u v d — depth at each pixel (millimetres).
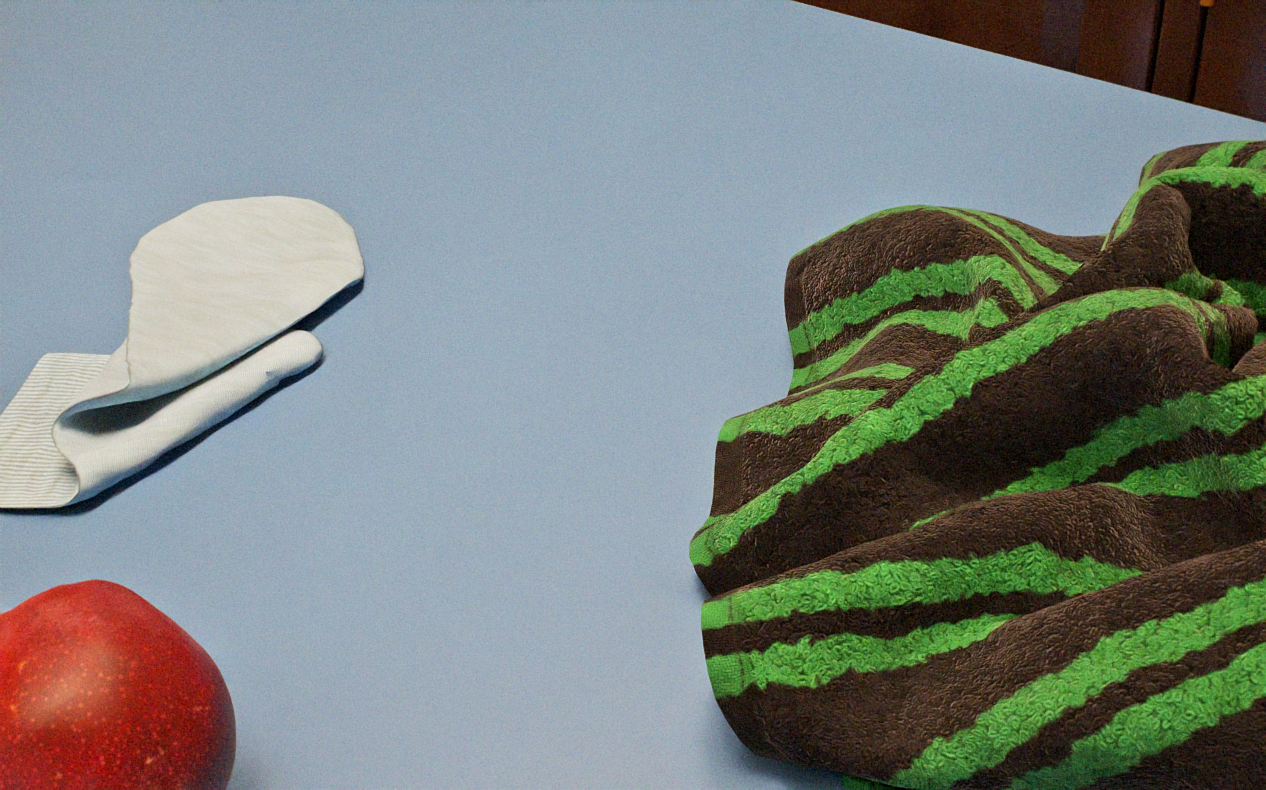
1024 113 687
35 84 763
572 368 549
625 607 452
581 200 644
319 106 728
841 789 396
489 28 790
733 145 677
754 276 591
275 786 405
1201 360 393
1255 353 407
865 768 377
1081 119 680
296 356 549
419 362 557
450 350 562
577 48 766
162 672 360
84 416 522
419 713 423
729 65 741
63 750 343
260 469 512
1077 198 626
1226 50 1067
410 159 681
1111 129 671
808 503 429
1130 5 1097
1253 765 341
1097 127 673
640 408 528
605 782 401
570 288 591
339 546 479
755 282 588
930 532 400
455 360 556
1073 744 356
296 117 720
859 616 393
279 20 812
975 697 374
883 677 392
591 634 444
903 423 430
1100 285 439
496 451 513
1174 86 1104
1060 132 671
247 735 420
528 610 453
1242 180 454
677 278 593
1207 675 349
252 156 691
